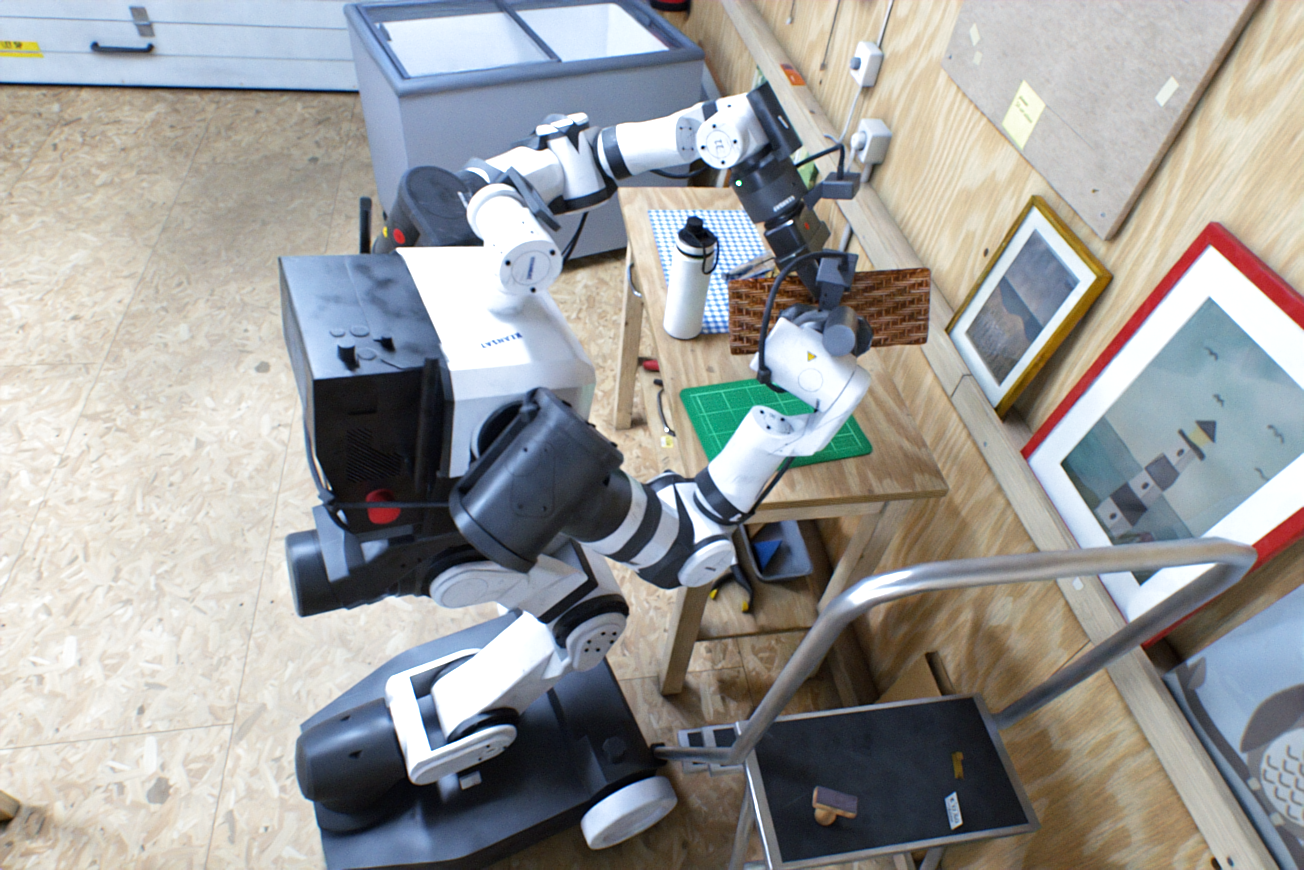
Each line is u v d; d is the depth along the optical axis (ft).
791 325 2.779
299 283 2.583
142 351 8.127
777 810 3.493
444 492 2.800
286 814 5.333
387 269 2.755
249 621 6.244
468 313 2.696
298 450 7.452
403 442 2.634
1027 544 4.233
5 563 6.376
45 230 9.306
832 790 3.333
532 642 4.710
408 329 2.551
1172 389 3.152
